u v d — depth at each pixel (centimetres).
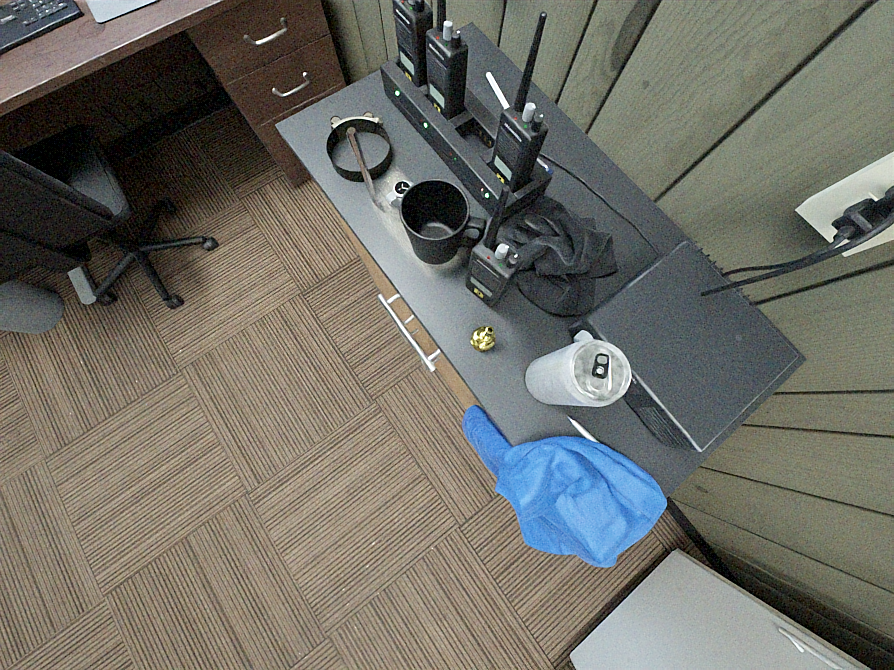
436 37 39.2
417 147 52.0
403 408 128.6
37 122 114.2
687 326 38.2
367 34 95.8
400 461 123.7
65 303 135.4
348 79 132.1
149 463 121.1
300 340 134.2
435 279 46.5
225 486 119.9
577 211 49.8
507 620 111.9
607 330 37.8
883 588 58.1
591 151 52.7
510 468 41.7
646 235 49.1
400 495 120.8
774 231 39.5
